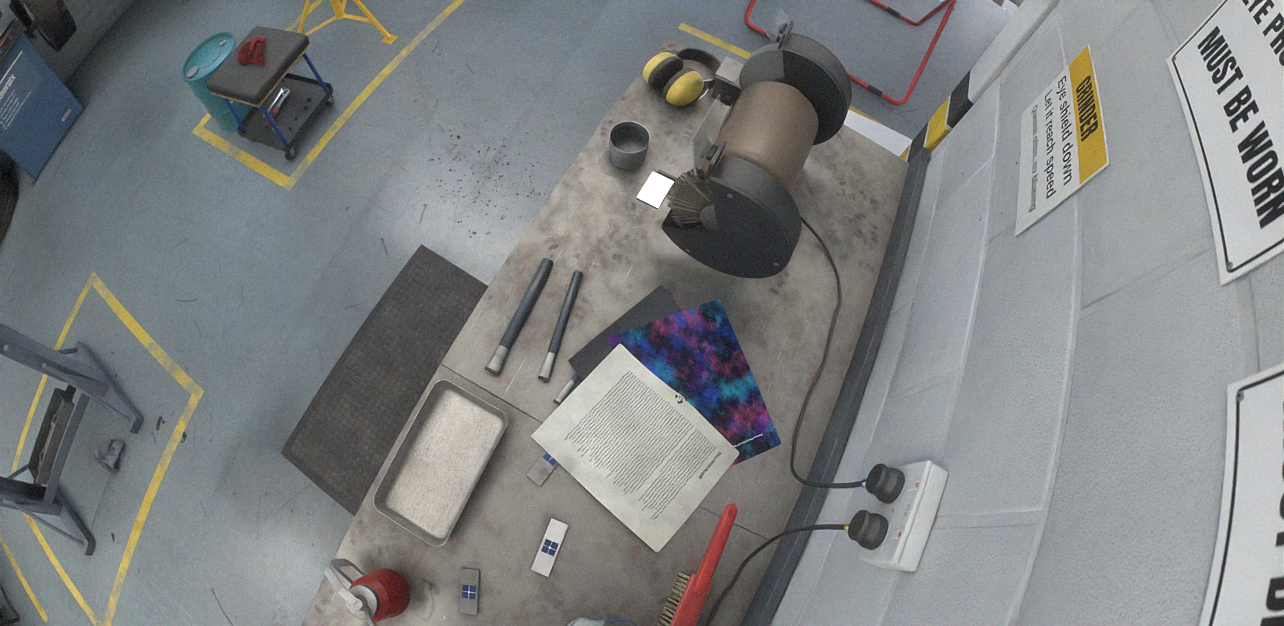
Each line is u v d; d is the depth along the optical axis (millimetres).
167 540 1396
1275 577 107
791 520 854
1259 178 189
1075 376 379
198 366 1611
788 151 802
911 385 720
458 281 1816
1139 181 354
